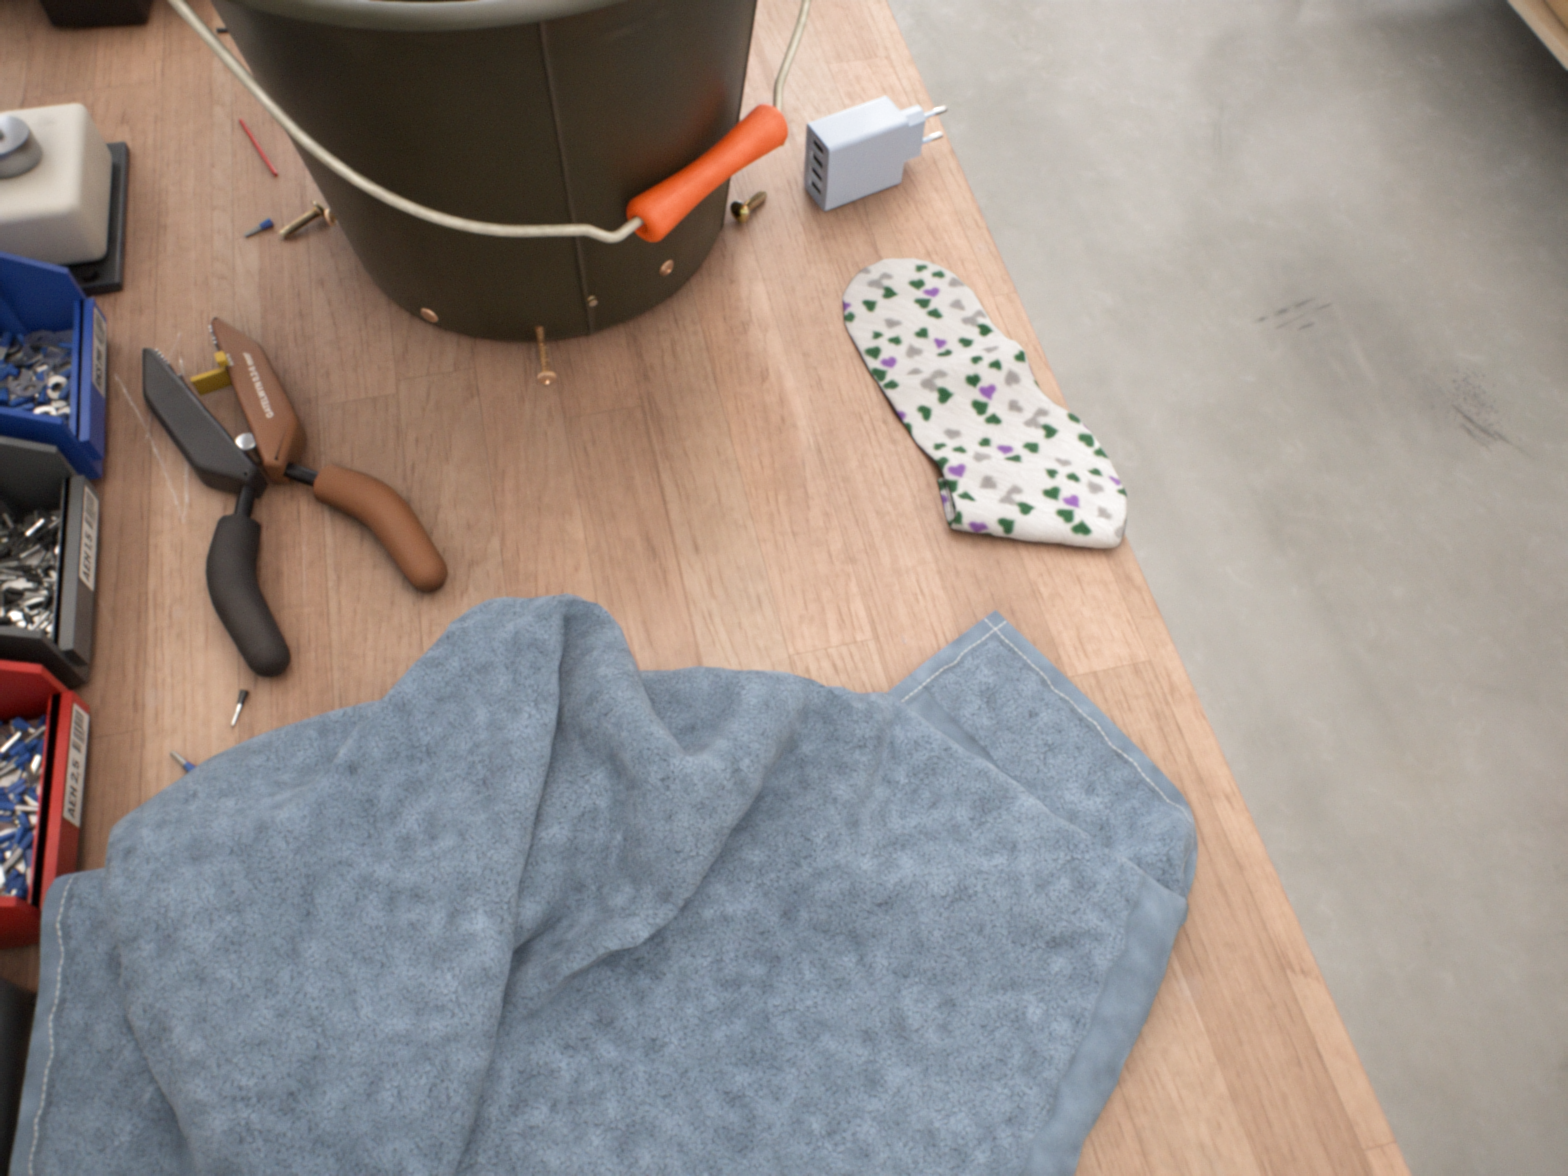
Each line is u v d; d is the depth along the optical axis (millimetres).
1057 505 624
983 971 508
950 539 625
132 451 639
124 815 539
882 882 515
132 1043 467
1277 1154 481
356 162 570
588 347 684
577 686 530
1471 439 1789
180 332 682
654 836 498
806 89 801
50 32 811
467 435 650
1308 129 2130
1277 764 1518
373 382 667
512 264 618
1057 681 580
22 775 526
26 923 485
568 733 531
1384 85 2196
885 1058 491
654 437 653
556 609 539
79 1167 443
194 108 776
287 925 477
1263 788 1502
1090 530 616
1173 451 1763
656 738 499
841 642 593
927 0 2288
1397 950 1404
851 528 627
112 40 808
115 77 790
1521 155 2110
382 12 455
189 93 783
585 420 658
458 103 520
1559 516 1722
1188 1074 496
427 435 650
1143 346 1864
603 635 540
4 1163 454
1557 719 1560
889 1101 483
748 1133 471
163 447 641
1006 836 525
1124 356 1853
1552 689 1582
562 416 659
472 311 658
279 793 508
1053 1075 482
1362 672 1587
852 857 516
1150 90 2172
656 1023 495
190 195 737
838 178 724
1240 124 2132
